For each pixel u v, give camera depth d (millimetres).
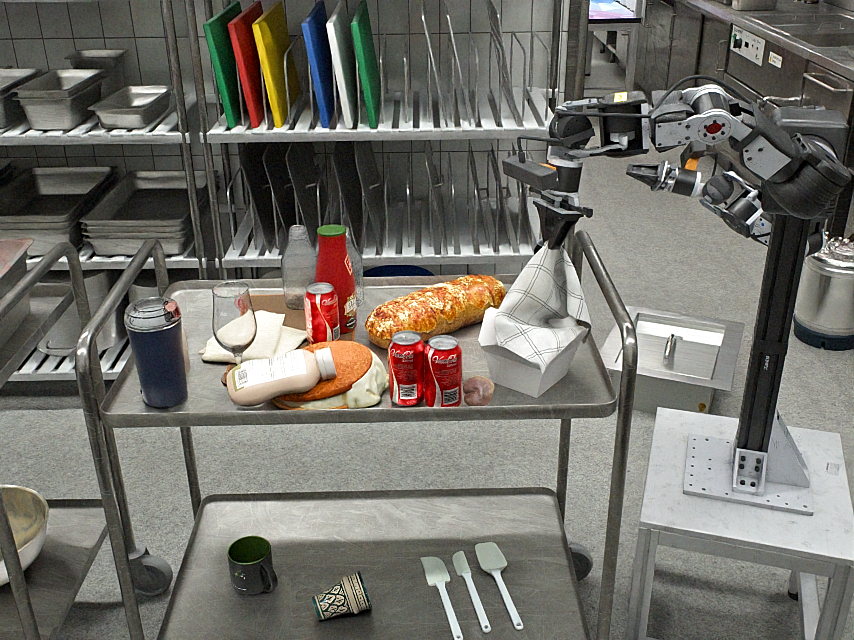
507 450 2853
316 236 2953
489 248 2882
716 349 3083
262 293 1963
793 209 1478
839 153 1555
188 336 1785
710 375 2927
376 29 3088
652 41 6679
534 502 2212
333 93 2897
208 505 2218
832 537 1754
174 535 2511
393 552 2057
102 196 3087
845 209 3824
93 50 3057
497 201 2833
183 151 2695
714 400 3104
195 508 2200
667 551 2424
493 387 1529
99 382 2029
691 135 1406
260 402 1484
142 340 1477
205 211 3124
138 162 3290
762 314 1747
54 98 2630
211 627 1862
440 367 1476
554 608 1895
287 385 1483
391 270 3257
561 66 3146
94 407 1491
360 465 2792
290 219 2957
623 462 1551
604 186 5203
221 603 1922
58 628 1856
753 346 1779
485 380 1529
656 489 1895
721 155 5488
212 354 1686
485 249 2875
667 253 4288
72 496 2676
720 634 2161
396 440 2912
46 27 3081
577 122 1440
